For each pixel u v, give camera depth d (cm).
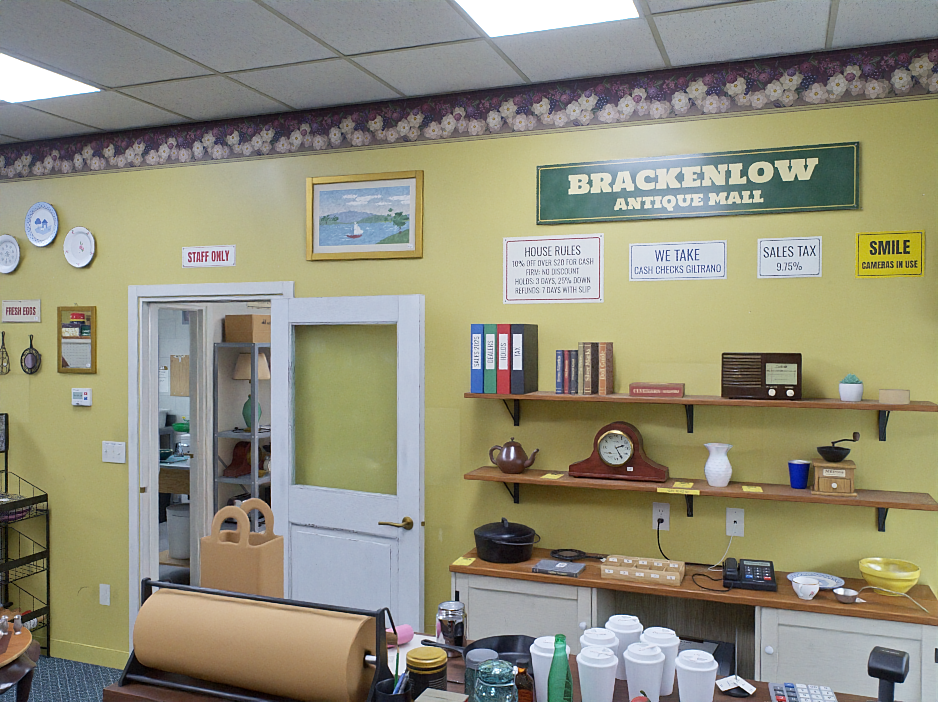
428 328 380.2
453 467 376.5
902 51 309.1
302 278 404.1
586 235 352.9
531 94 361.1
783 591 298.8
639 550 346.6
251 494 563.3
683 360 339.2
